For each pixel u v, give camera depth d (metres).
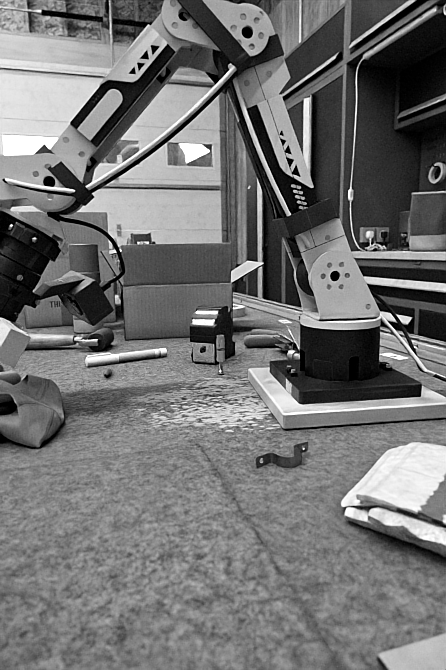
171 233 6.028
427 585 0.263
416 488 0.323
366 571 0.275
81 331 1.075
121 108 0.469
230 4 0.466
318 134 2.952
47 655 0.216
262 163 0.489
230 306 1.011
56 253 0.510
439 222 2.116
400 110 2.701
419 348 0.843
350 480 0.382
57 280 0.551
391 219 2.861
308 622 0.232
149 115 5.714
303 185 0.508
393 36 2.259
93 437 0.480
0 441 0.474
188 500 0.346
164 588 0.257
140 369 0.748
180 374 0.714
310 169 3.059
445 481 0.332
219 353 0.699
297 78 3.158
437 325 2.097
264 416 0.530
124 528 0.313
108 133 0.473
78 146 0.473
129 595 0.252
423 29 2.223
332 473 0.394
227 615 0.237
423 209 2.189
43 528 0.315
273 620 0.234
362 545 0.299
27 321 1.158
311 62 2.970
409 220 2.265
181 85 5.767
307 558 0.288
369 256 2.516
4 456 0.439
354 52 2.534
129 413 0.548
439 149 2.699
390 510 0.309
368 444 0.451
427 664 0.208
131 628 0.230
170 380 0.682
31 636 0.227
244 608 0.242
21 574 0.270
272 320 1.223
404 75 2.650
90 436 0.482
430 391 0.548
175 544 0.293
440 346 0.840
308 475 0.392
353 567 0.279
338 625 0.236
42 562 0.280
